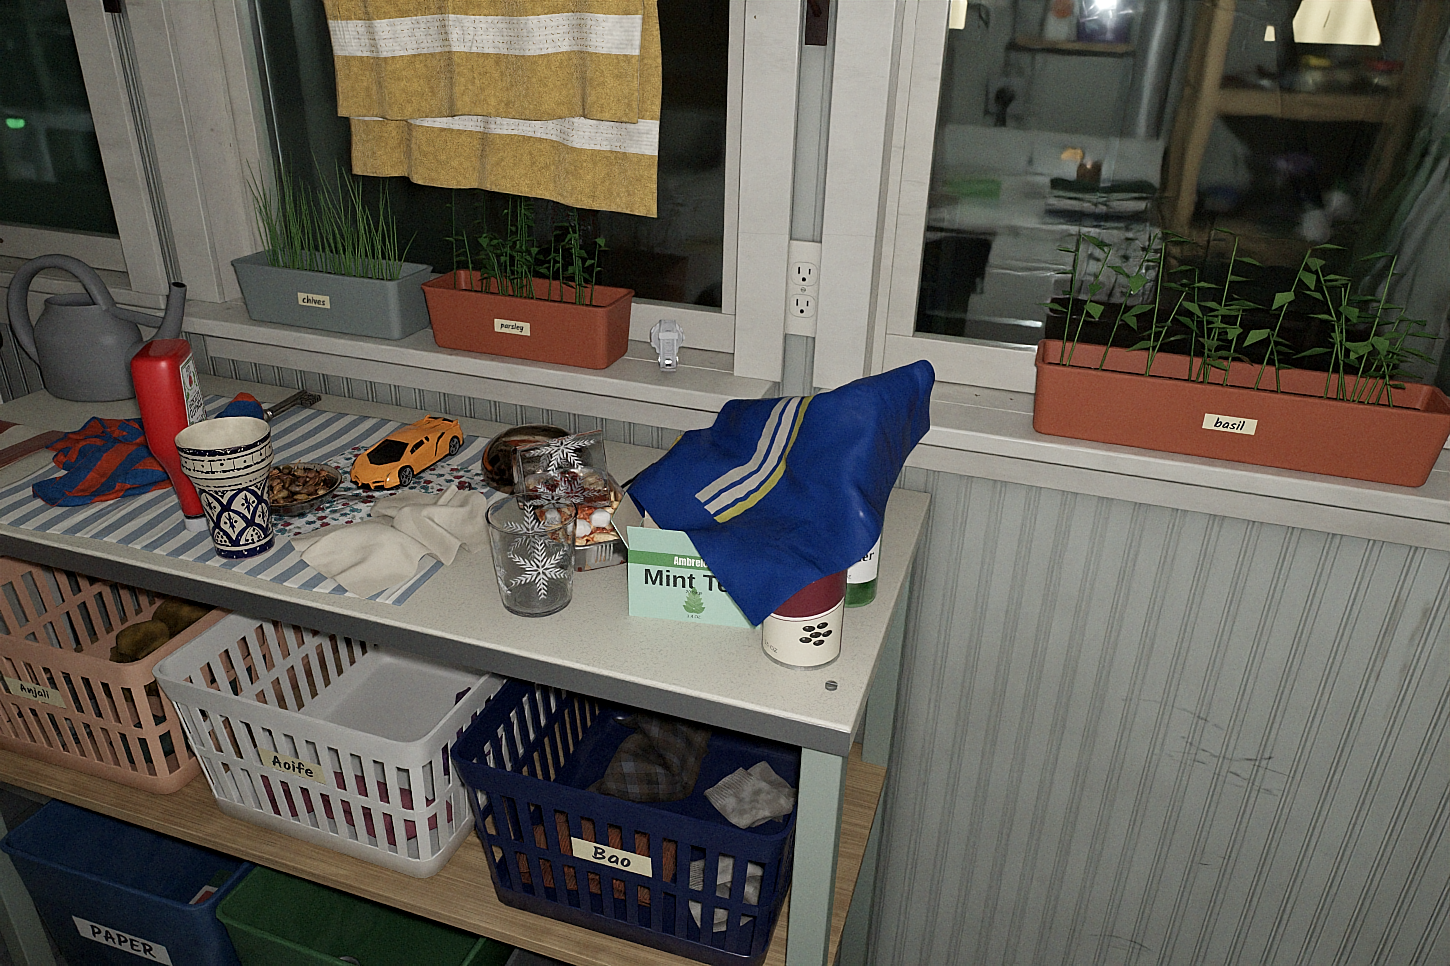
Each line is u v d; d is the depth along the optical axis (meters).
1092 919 1.455
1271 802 1.291
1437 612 1.132
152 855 1.739
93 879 1.417
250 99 1.427
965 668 1.354
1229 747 1.279
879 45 1.066
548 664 0.931
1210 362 1.054
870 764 1.414
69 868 1.432
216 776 1.292
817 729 0.863
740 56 1.192
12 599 1.700
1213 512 1.154
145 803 1.307
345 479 1.247
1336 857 1.293
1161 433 1.083
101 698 1.243
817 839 0.955
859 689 0.902
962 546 1.284
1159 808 1.346
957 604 1.319
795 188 1.169
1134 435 1.094
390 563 1.056
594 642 0.955
